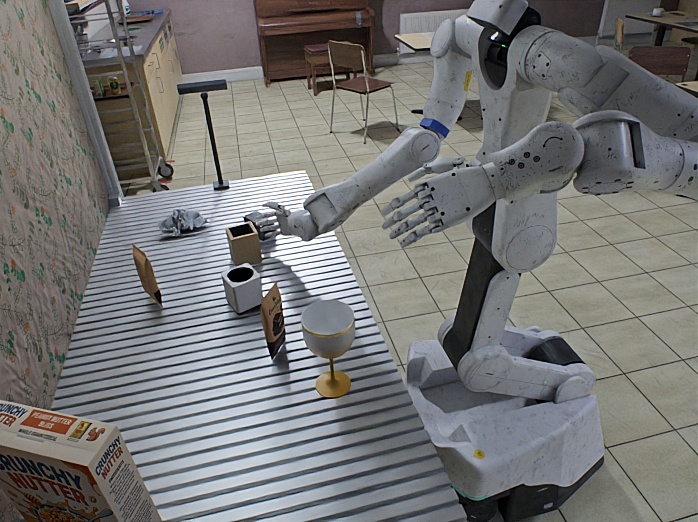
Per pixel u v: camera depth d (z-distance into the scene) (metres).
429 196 0.739
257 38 6.379
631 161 0.647
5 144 1.064
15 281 1.007
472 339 1.393
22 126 1.170
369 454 0.936
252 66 6.551
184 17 6.073
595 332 2.325
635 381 2.068
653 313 2.412
